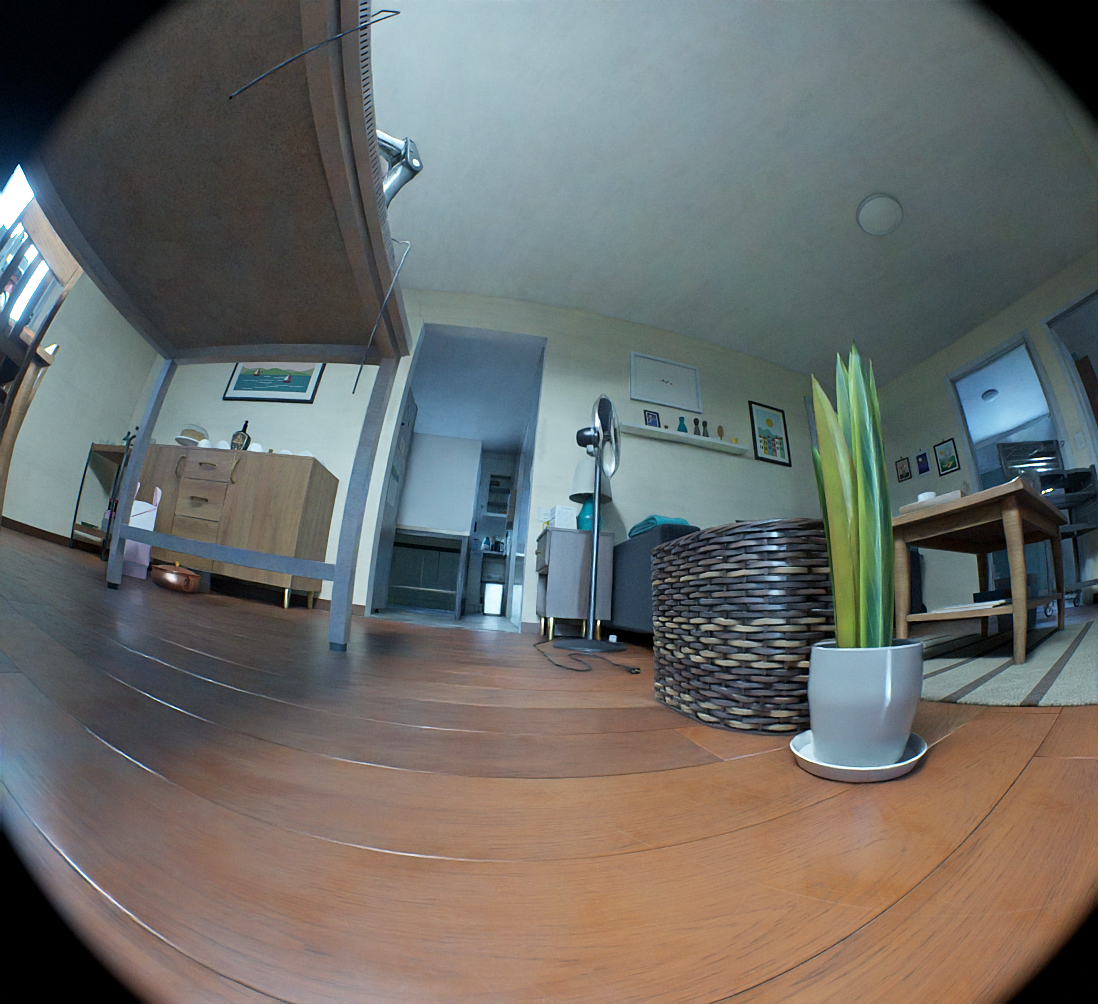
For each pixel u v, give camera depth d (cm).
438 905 13.0
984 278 150.7
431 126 133.4
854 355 35.2
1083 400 107.8
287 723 33.0
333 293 80.4
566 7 70.3
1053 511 58.3
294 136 36.1
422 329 259.7
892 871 11.6
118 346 146.5
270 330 90.4
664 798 28.6
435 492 327.3
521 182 176.4
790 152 131.8
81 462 130.2
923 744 26.0
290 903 9.2
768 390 316.7
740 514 279.0
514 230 213.0
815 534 46.7
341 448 225.3
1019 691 31.3
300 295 78.8
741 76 95.7
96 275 37.3
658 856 19.4
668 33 80.3
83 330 102.4
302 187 48.0
